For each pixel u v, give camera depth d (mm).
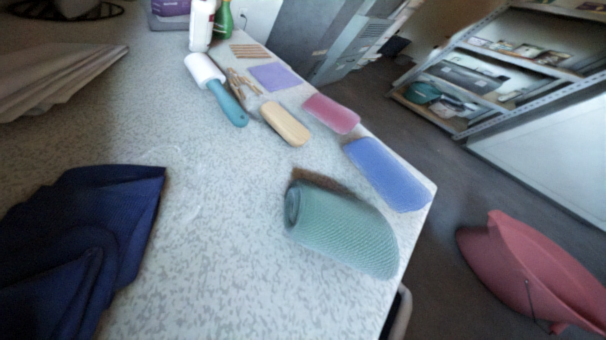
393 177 199
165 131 236
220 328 117
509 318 621
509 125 1203
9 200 149
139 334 110
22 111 183
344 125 268
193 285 130
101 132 217
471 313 613
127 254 130
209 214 169
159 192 167
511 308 645
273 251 155
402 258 169
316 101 298
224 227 163
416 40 3212
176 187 182
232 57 465
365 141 236
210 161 213
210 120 268
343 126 268
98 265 117
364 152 226
